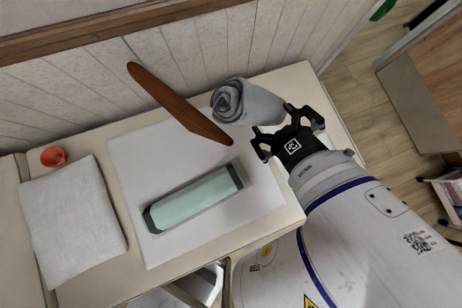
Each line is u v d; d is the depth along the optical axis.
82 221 0.442
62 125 0.570
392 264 0.120
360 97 1.417
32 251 0.490
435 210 1.280
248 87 0.210
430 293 0.105
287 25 0.526
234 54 0.560
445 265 0.110
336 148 0.601
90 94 0.488
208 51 0.504
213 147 0.571
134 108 0.634
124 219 0.516
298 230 0.198
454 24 0.949
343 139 0.610
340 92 1.413
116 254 0.455
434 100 1.143
